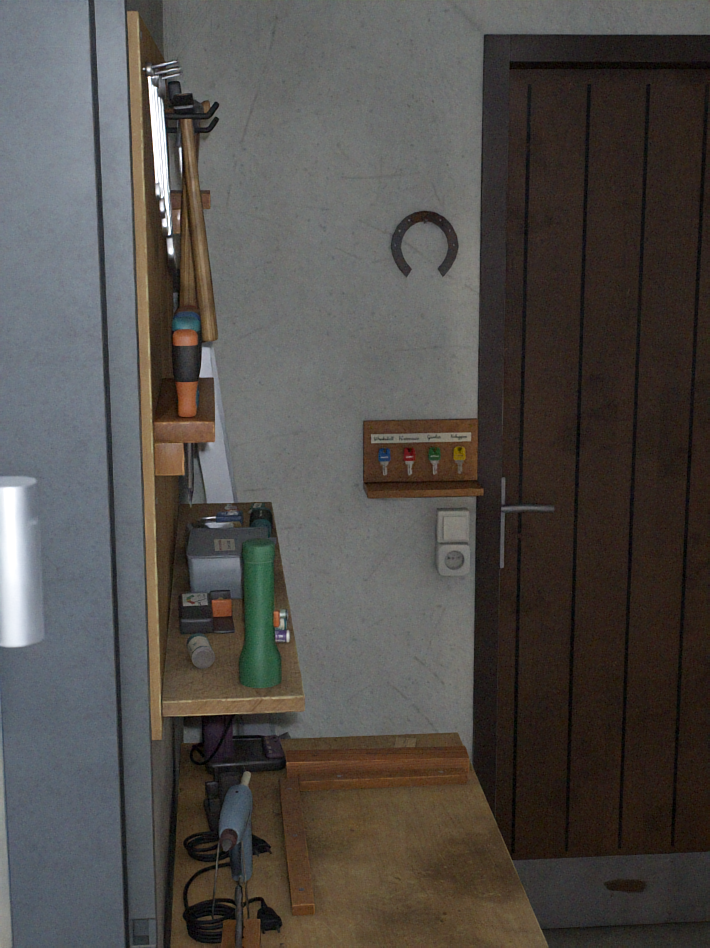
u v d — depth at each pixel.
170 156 2.854
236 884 2.048
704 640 3.474
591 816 3.540
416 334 2.971
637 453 3.363
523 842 3.538
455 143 2.900
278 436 2.988
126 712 1.480
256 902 2.000
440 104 2.882
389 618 3.090
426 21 2.847
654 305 3.296
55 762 1.468
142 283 1.478
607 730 3.498
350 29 2.837
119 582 1.452
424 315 2.965
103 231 1.375
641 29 2.889
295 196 2.892
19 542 0.405
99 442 1.406
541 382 3.308
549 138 3.197
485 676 3.127
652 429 3.355
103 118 1.360
